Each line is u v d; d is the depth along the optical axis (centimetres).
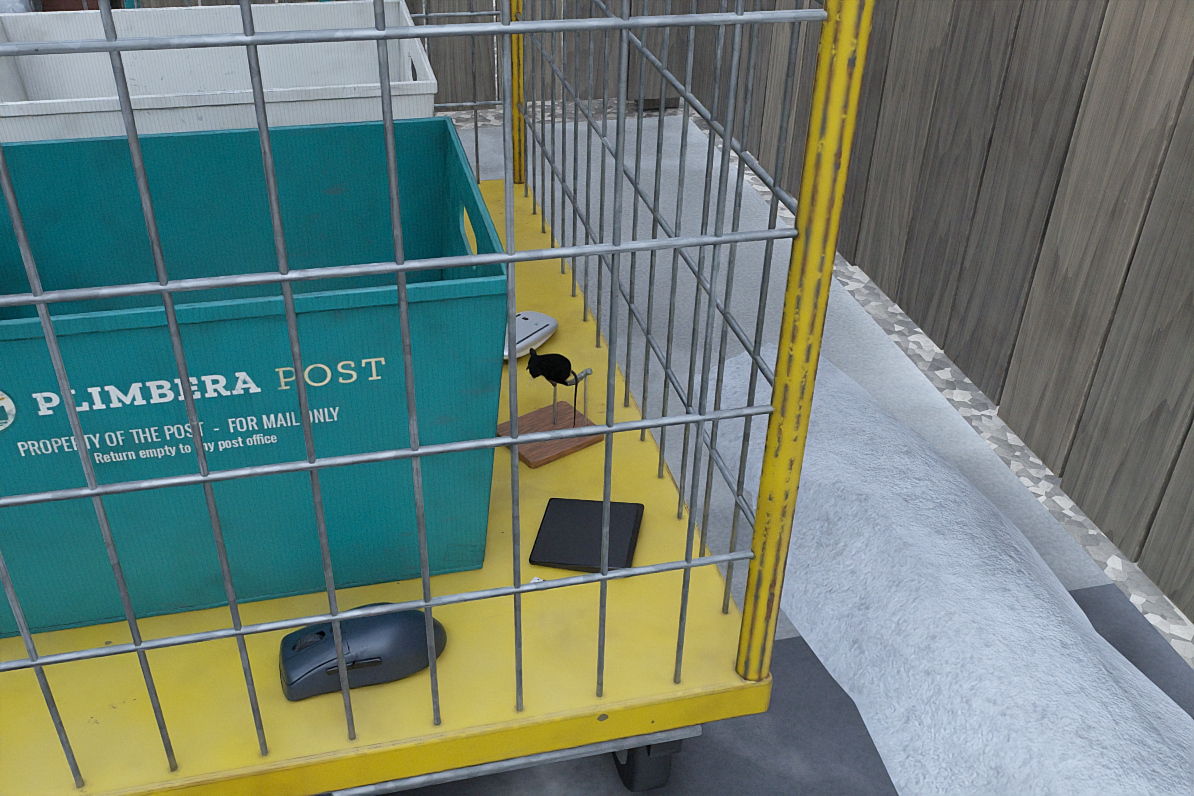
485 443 67.9
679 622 81.2
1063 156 127.1
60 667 84.5
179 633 87.7
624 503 100.9
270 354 76.5
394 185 57.6
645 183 221.5
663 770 95.9
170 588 87.6
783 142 68.7
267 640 87.3
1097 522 128.4
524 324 125.8
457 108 242.0
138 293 57.4
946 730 103.2
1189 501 113.7
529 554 96.4
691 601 92.0
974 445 148.7
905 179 162.3
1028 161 133.4
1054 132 128.0
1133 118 115.3
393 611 73.6
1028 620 109.6
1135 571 129.0
